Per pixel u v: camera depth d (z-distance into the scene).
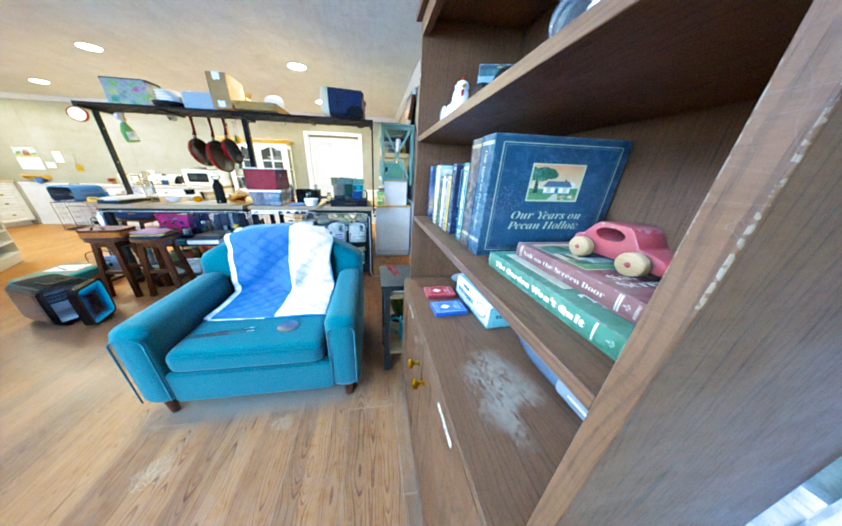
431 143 0.798
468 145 0.818
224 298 1.339
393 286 1.114
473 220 0.476
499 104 0.348
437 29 0.677
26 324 1.630
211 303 1.231
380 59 2.097
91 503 0.783
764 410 0.173
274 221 2.815
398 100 3.262
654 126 0.395
